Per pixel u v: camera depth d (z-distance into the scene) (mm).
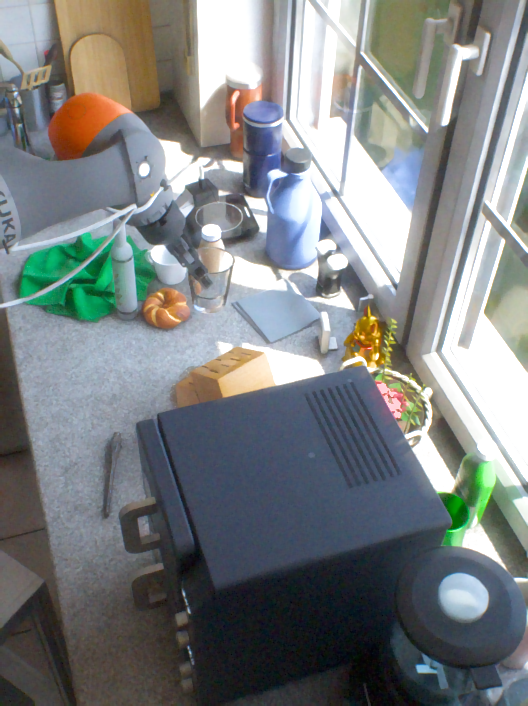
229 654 1180
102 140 1183
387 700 1183
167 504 1112
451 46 1255
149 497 1250
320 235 2107
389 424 1212
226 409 1223
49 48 2348
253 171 2147
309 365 1807
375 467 1160
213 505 1112
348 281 1993
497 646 999
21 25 2279
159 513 1148
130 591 1442
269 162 2126
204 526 1090
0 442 2537
